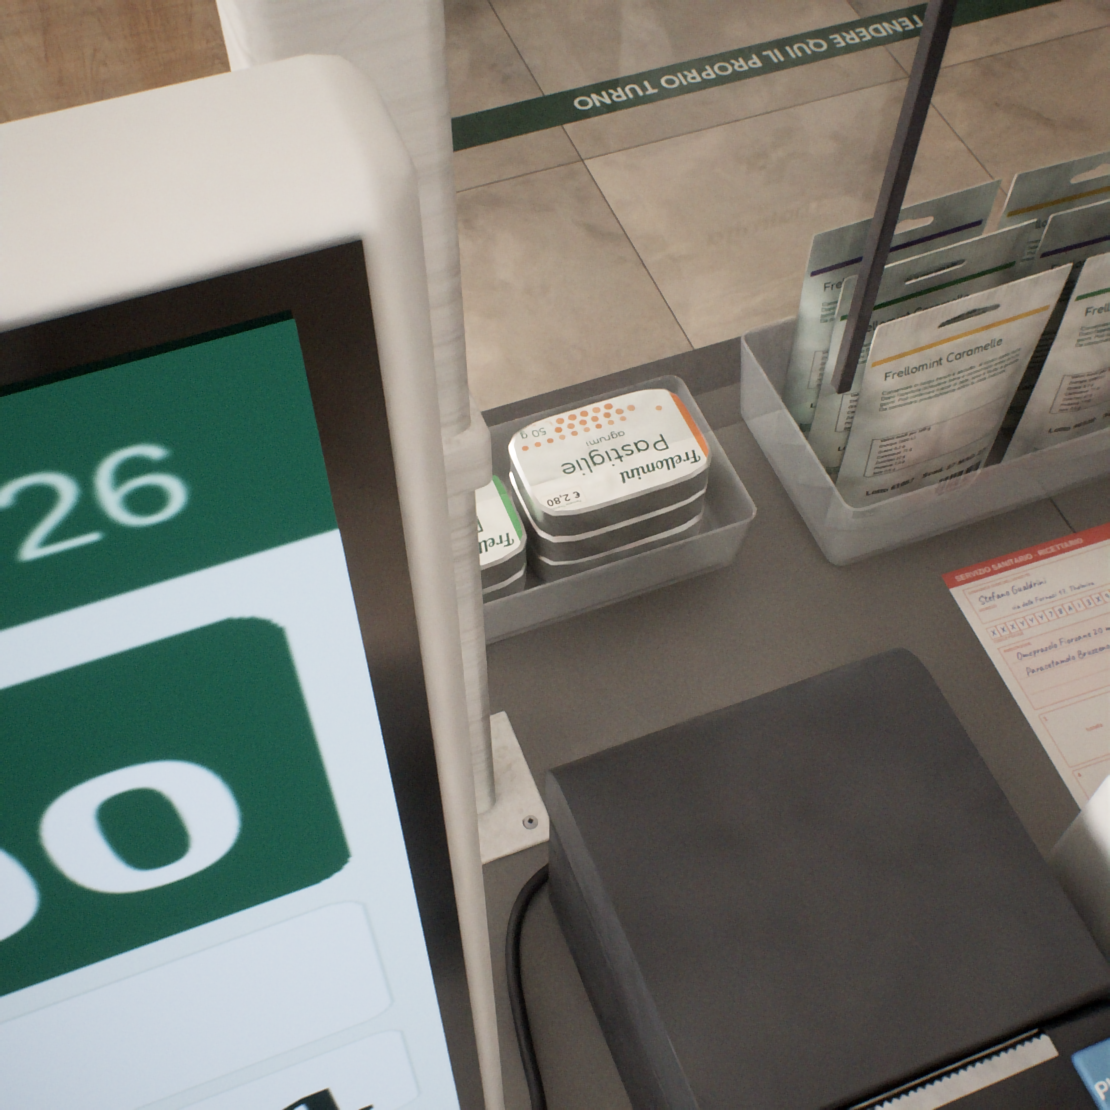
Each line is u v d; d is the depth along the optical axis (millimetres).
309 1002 225
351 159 101
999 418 703
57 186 98
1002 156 2290
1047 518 740
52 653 127
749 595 711
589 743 664
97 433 107
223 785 158
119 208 97
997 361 660
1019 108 2358
